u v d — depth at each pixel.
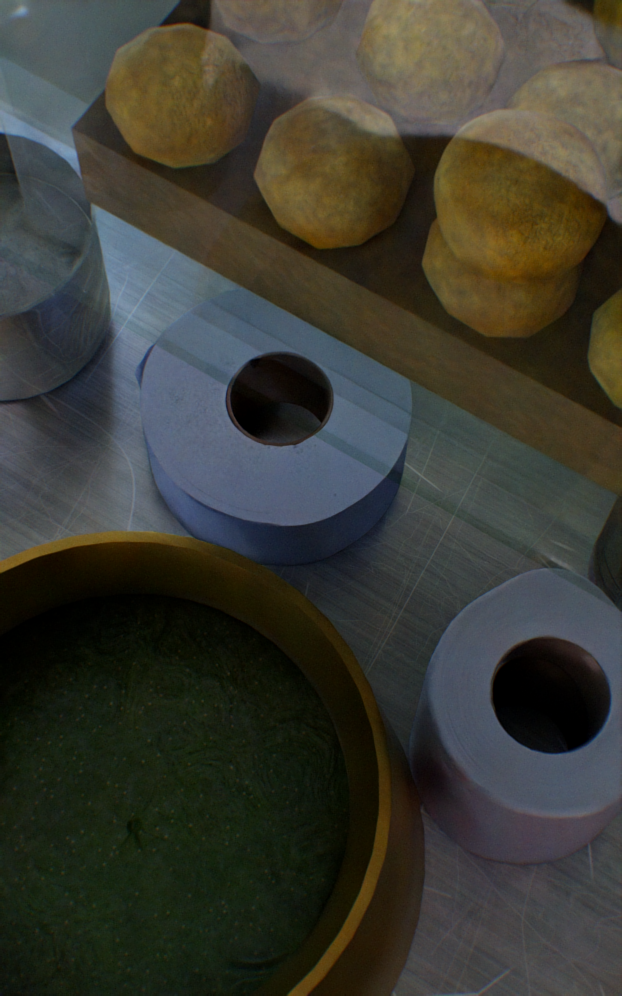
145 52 0.444
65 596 0.628
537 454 0.854
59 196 0.843
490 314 0.423
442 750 0.675
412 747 0.763
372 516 0.819
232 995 0.612
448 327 0.437
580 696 0.734
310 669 0.612
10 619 0.622
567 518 0.839
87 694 0.661
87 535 0.614
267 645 0.673
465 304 0.426
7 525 0.831
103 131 0.463
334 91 0.471
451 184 0.393
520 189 0.385
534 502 0.842
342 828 0.641
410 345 0.455
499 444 0.857
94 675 0.665
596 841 0.767
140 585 0.630
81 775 0.646
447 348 0.444
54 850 0.633
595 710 0.715
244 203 0.454
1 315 0.770
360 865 0.568
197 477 0.783
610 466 0.447
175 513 0.826
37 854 0.632
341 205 0.430
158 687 0.663
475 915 0.750
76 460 0.847
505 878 0.758
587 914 0.752
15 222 0.834
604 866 0.762
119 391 0.866
